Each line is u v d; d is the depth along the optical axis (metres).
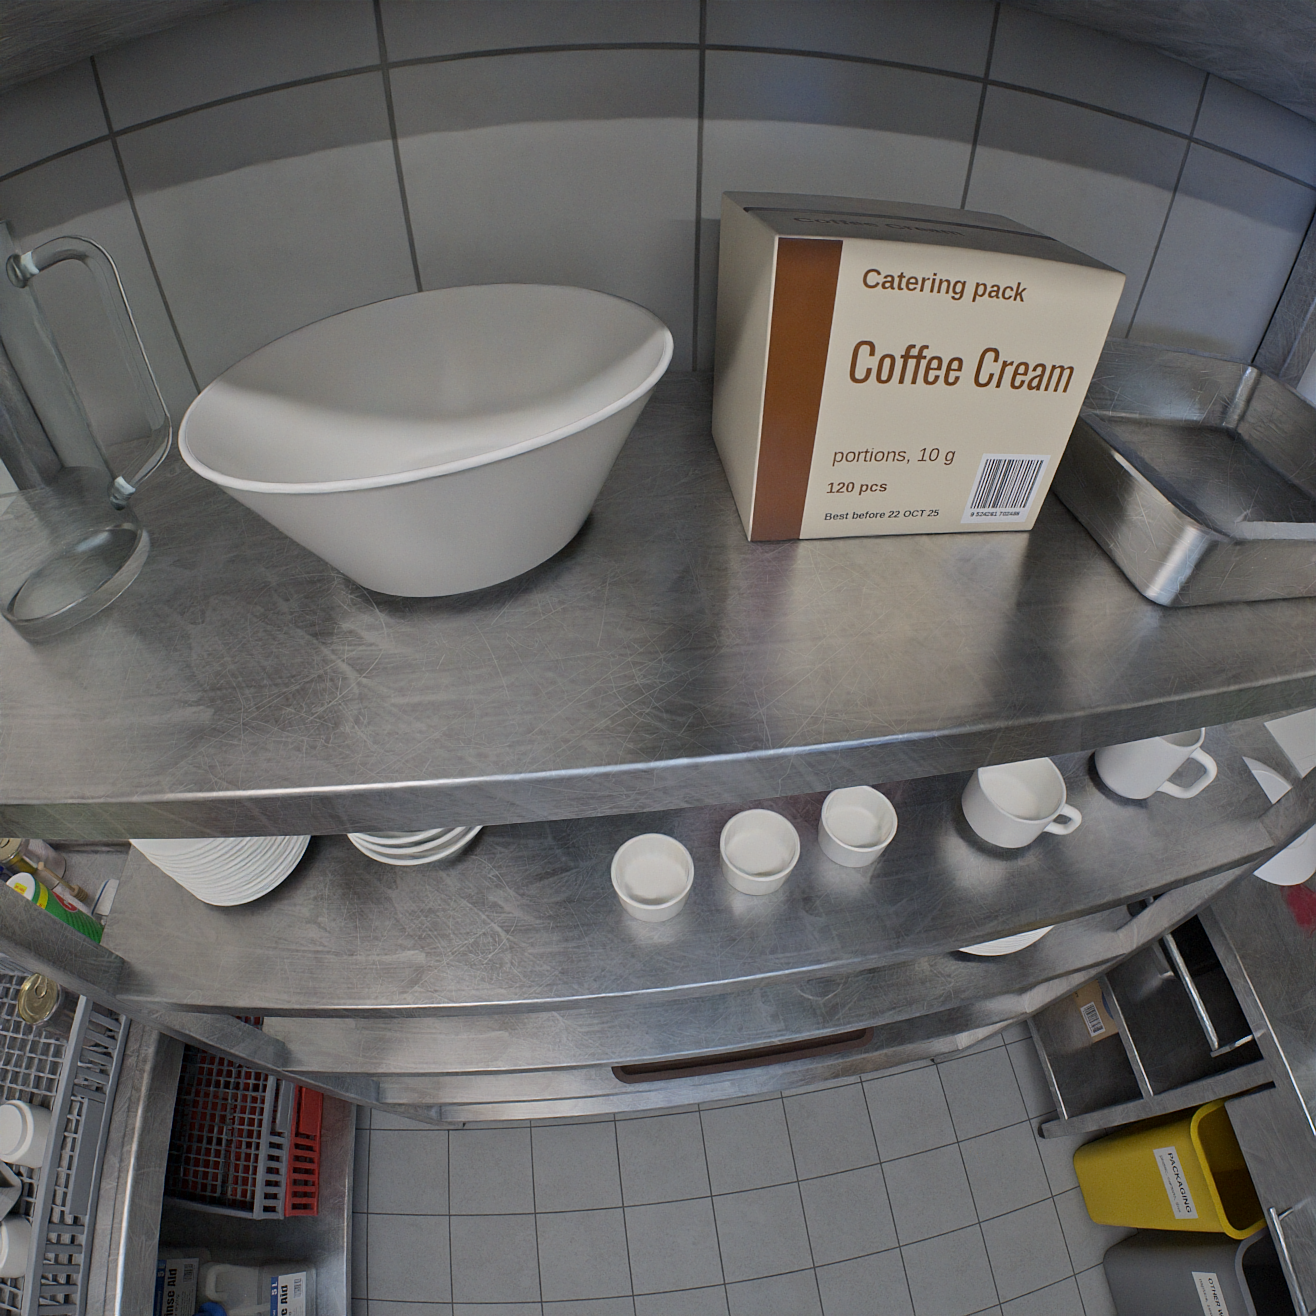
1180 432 0.461
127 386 0.406
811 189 0.396
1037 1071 1.379
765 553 0.325
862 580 0.312
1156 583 0.297
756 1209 1.193
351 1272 1.030
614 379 0.328
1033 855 0.548
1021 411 0.289
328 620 0.287
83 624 0.283
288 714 0.248
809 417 0.281
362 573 0.264
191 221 0.336
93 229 0.317
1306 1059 0.629
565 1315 1.019
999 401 0.284
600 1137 1.300
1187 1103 0.832
